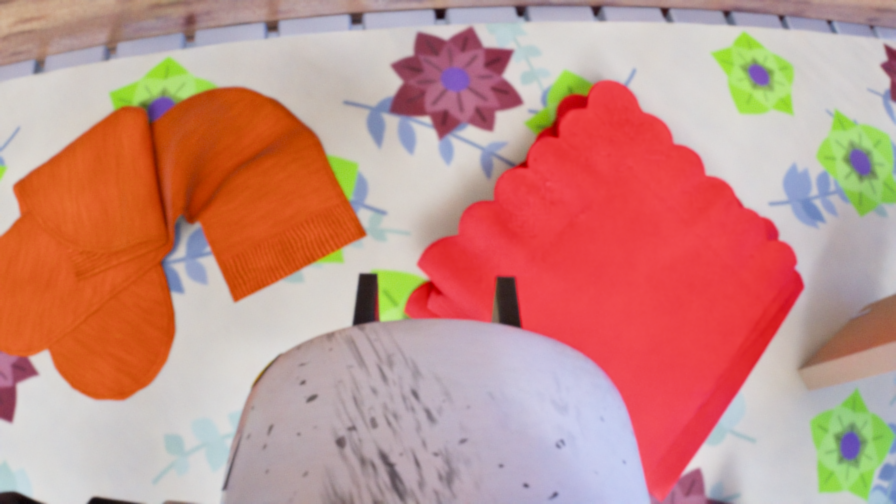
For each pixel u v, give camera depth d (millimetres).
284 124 371
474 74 401
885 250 403
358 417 93
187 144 341
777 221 397
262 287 340
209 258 344
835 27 470
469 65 403
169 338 325
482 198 375
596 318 334
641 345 333
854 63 457
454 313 337
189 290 337
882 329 311
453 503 81
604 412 104
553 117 398
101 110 363
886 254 402
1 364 308
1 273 321
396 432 90
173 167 333
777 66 440
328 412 95
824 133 427
